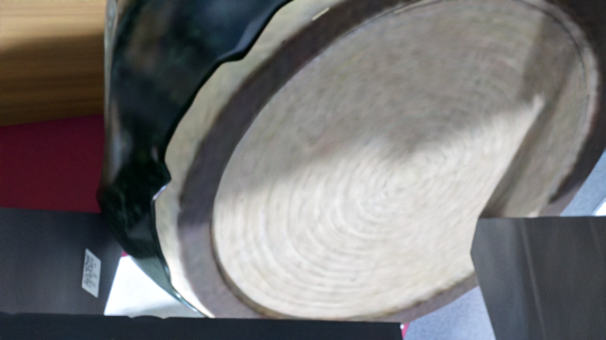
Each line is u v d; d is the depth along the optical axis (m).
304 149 0.145
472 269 0.189
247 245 0.156
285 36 0.126
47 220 0.133
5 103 0.279
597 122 0.167
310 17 0.125
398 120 0.148
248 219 0.151
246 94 0.130
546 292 0.129
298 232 0.159
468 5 0.136
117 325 0.078
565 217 0.120
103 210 0.165
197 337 0.076
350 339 0.075
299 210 0.155
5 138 0.278
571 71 0.156
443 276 0.187
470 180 0.167
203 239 0.148
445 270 0.186
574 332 0.116
